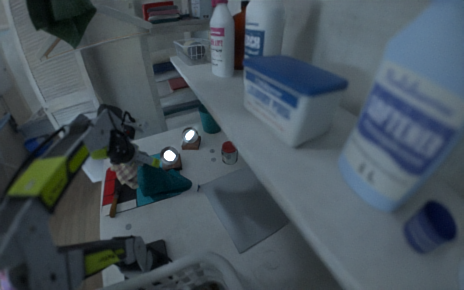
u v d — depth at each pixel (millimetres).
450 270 99
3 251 69
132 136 416
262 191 651
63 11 209
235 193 643
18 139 1607
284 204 197
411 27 99
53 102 1036
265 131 291
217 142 869
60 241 1110
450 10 63
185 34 1427
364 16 251
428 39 85
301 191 200
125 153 380
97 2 436
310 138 266
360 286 115
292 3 386
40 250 111
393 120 132
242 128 297
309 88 194
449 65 76
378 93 146
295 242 500
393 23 211
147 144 846
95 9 284
